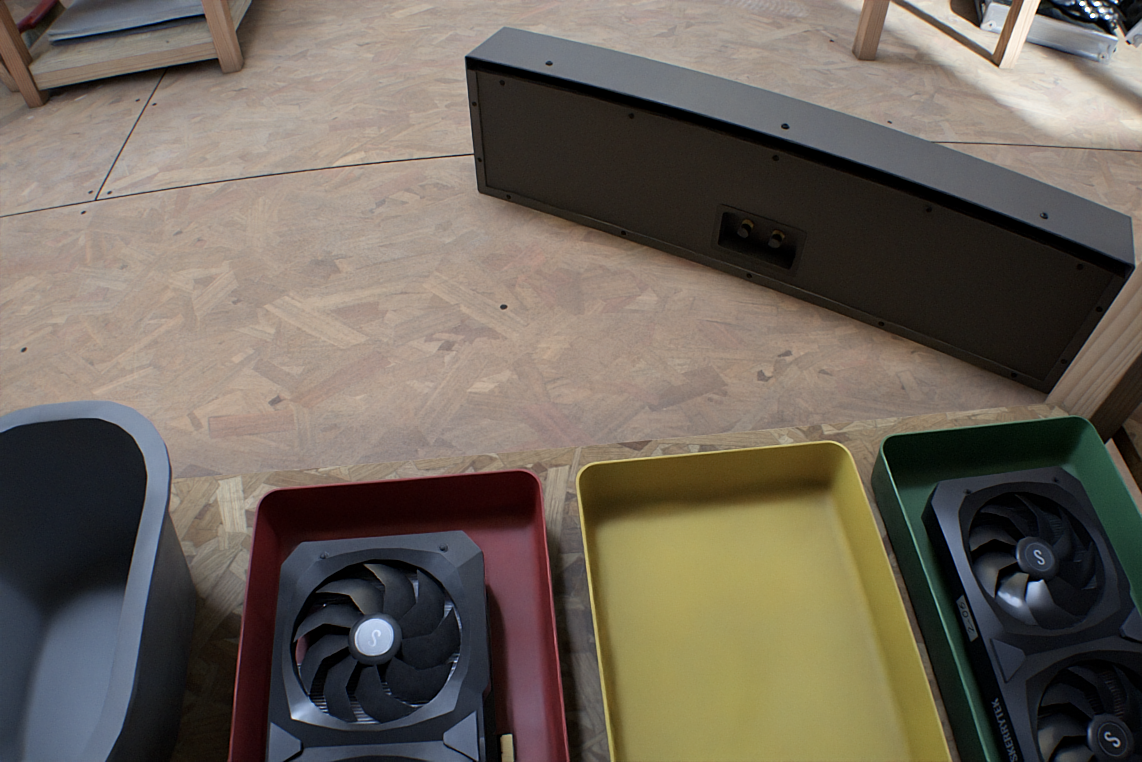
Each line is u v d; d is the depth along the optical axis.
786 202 0.806
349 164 1.056
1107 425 0.529
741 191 0.823
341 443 0.762
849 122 0.771
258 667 0.405
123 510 0.442
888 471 0.462
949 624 0.438
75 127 1.161
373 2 1.408
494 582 0.457
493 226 0.967
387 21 1.349
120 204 1.015
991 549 0.441
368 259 0.930
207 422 0.777
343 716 0.370
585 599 0.454
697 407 0.794
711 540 0.475
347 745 0.359
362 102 1.162
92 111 1.191
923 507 0.489
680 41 1.293
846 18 1.388
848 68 1.254
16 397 0.796
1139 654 0.379
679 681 0.421
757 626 0.440
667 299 0.889
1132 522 0.447
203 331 0.857
